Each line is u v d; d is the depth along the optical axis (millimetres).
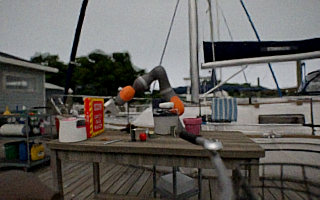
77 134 1221
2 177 495
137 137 1312
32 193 422
